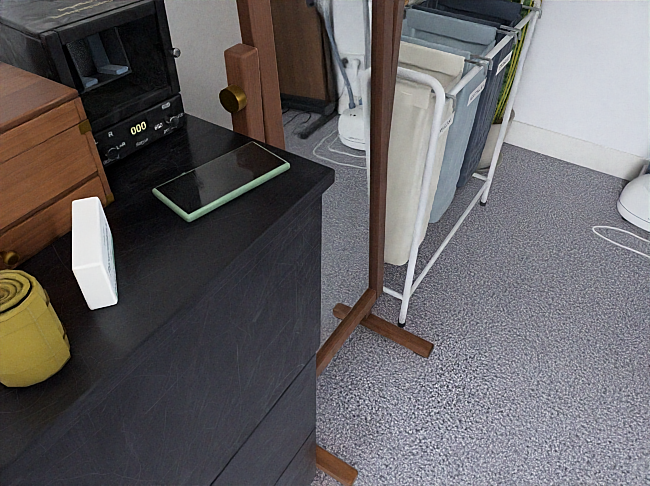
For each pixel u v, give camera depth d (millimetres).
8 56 592
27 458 387
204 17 965
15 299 375
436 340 1589
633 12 1886
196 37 966
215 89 1063
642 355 1560
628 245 1919
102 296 471
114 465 507
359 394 1449
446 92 1218
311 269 736
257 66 690
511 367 1522
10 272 399
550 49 2109
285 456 957
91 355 443
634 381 1493
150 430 538
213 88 1057
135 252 536
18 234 505
